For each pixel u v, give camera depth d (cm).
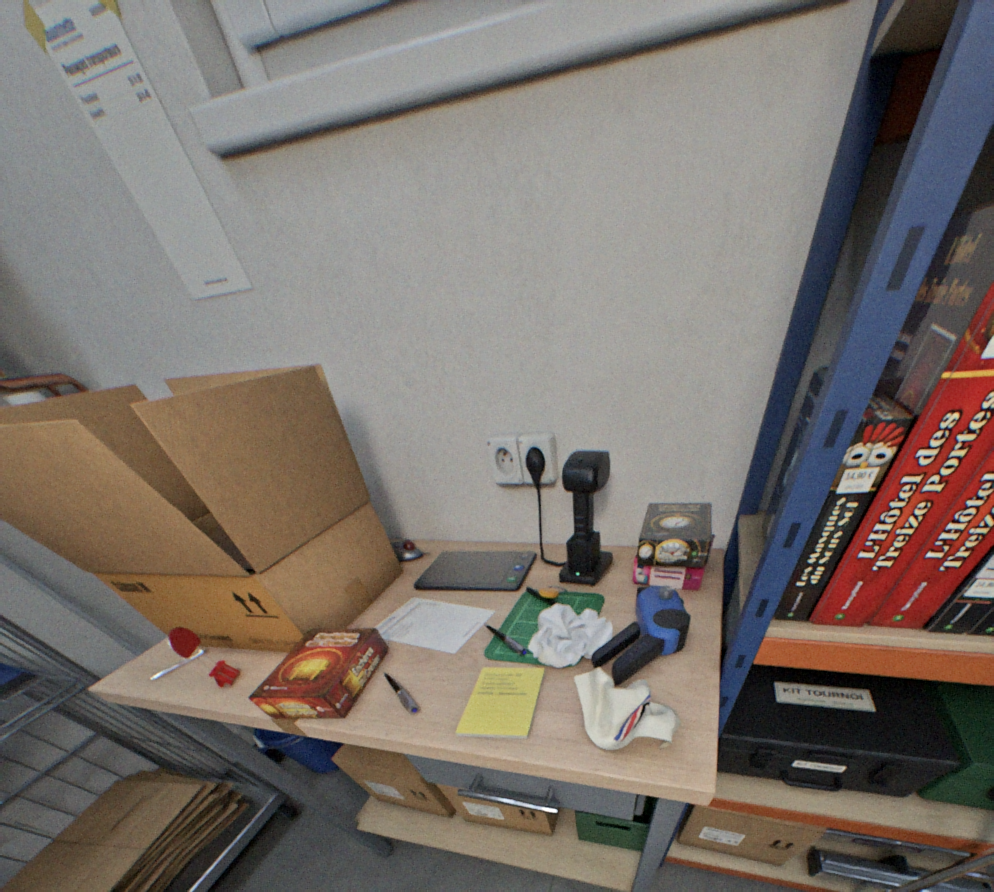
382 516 84.6
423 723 47.4
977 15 16.3
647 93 38.4
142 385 74.0
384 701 50.7
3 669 87.2
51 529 45.8
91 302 64.8
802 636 42.7
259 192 50.0
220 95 45.7
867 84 33.8
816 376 43.7
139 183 51.9
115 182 52.5
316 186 48.5
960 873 65.4
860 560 36.2
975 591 35.9
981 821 68.1
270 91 42.4
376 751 98.7
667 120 39.3
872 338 24.1
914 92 34.3
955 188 19.5
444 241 49.6
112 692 56.8
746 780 77.4
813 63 35.3
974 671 40.7
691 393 55.8
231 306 60.6
